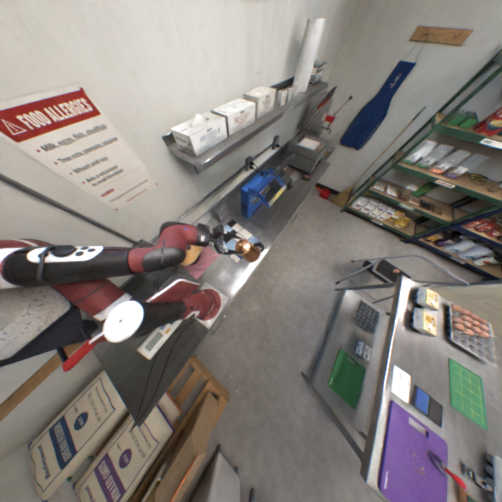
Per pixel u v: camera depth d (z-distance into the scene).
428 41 1.043
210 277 0.900
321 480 1.018
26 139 0.308
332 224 2.202
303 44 0.754
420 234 1.809
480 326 0.754
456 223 1.515
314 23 0.678
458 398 0.644
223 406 1.131
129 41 0.346
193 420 0.951
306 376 1.309
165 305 0.346
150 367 0.679
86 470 0.858
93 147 0.399
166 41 0.398
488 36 0.909
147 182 0.581
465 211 1.617
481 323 0.765
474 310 1.437
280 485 1.008
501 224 1.322
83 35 0.294
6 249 0.225
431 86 1.185
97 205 0.489
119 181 0.499
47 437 0.815
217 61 0.537
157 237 0.785
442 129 1.115
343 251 1.964
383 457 0.559
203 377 1.231
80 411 0.869
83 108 0.347
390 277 1.319
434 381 0.677
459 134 1.082
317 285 1.728
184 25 0.408
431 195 1.721
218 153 0.535
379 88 1.367
